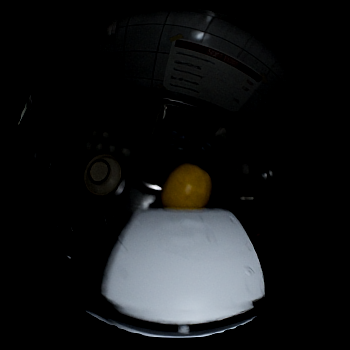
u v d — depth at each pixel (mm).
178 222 90
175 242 67
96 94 278
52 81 127
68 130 468
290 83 129
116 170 276
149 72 245
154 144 314
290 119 253
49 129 422
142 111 376
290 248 813
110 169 257
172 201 151
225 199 253
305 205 653
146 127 439
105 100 313
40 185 228
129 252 54
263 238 406
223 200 251
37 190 327
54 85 159
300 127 250
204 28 90
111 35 84
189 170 158
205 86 275
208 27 84
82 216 280
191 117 344
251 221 419
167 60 205
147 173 293
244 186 324
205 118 338
